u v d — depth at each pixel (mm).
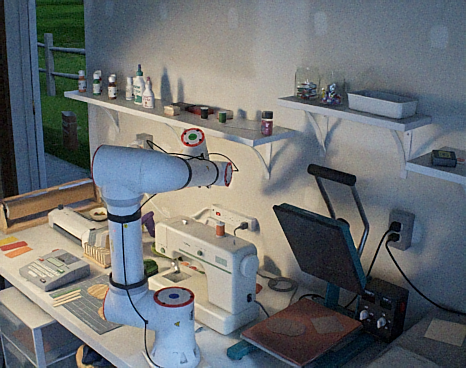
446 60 1633
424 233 1810
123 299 1657
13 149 3807
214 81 2325
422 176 1773
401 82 1753
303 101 1856
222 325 1853
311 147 2057
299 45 1993
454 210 1719
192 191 2574
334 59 1907
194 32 2344
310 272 1841
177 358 1666
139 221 1618
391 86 1781
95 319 1943
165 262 2365
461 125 1645
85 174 5768
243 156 2305
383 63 1782
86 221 2544
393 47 1744
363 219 1715
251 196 2322
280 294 2137
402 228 1814
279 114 2127
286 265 2270
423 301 1863
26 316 2276
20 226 2623
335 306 1978
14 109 3706
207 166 1730
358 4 1795
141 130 2740
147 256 2413
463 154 1614
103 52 2824
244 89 2221
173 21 2418
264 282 2222
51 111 8269
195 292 1996
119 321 1696
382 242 1931
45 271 2170
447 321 1711
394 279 1928
